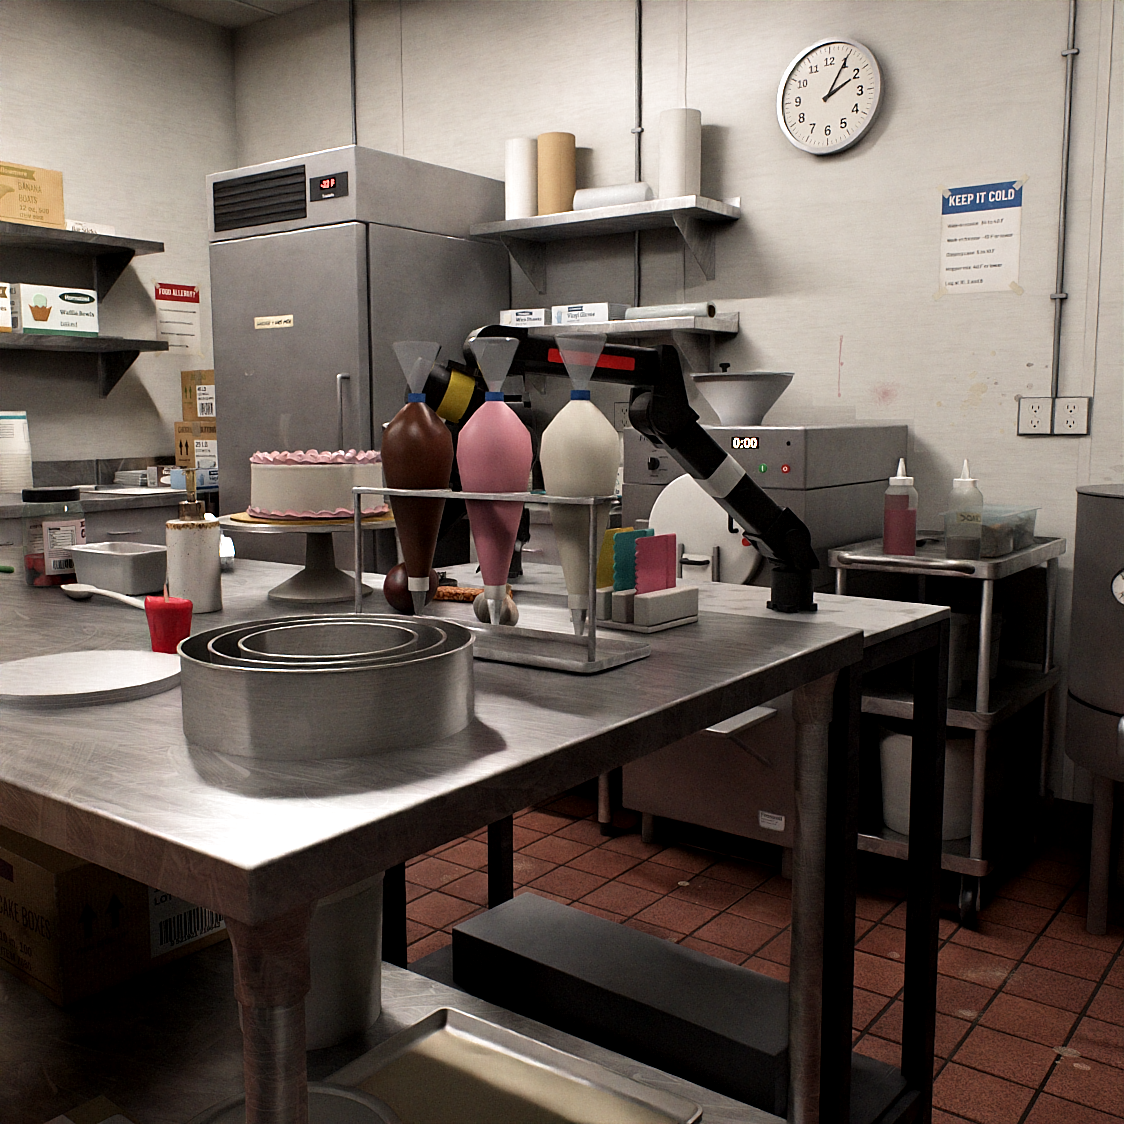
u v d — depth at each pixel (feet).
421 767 2.853
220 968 6.409
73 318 13.478
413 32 13.907
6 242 13.283
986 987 7.775
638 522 9.814
